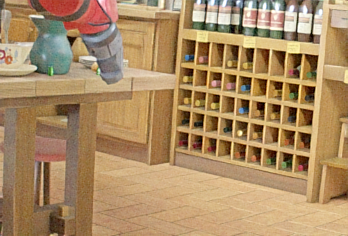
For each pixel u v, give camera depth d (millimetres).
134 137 5121
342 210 4462
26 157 2484
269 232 3908
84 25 1930
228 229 3888
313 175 4532
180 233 3736
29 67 2486
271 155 4921
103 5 1864
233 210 4247
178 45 5111
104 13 1846
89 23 1907
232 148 4951
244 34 4934
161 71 5094
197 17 5095
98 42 1968
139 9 5110
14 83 2267
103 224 3730
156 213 4028
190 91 5224
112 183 4538
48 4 1670
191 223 3923
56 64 2515
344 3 4478
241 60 4922
